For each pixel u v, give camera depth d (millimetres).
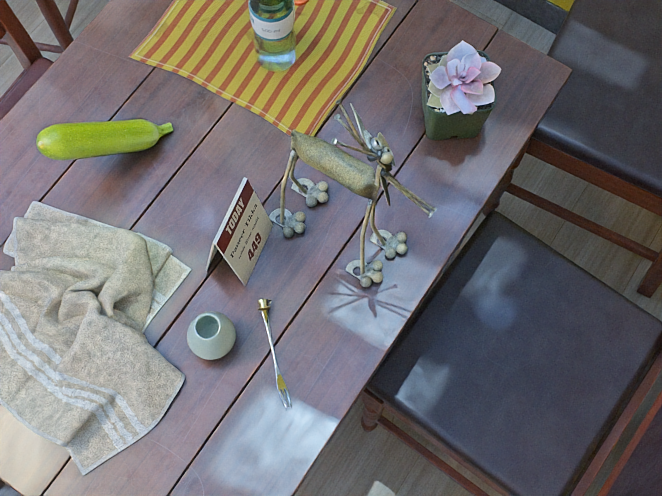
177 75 1355
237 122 1330
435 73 1242
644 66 1732
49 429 1139
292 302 1234
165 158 1306
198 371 1197
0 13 1587
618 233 2106
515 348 1528
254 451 1162
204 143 1316
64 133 1172
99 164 1300
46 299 1213
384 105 1346
